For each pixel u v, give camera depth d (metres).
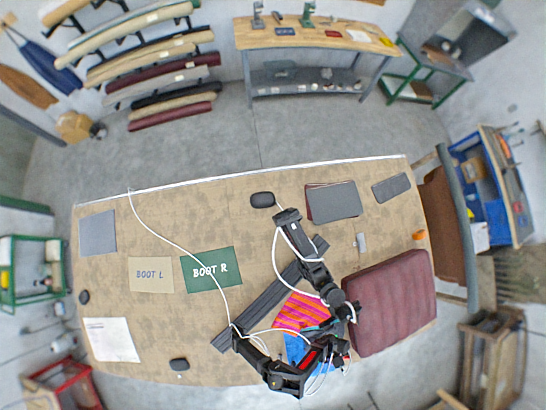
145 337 0.737
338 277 0.839
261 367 0.461
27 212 1.263
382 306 0.687
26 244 1.188
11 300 0.728
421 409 1.140
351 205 0.909
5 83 0.772
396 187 0.947
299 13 1.337
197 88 1.997
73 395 0.902
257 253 0.864
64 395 0.892
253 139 1.960
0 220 0.892
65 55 0.817
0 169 1.330
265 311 0.776
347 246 0.875
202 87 2.000
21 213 1.175
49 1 0.473
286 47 1.291
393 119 2.094
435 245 1.080
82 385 0.974
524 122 0.895
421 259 0.747
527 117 0.846
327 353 0.586
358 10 1.257
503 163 1.047
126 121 2.037
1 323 0.639
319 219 0.891
